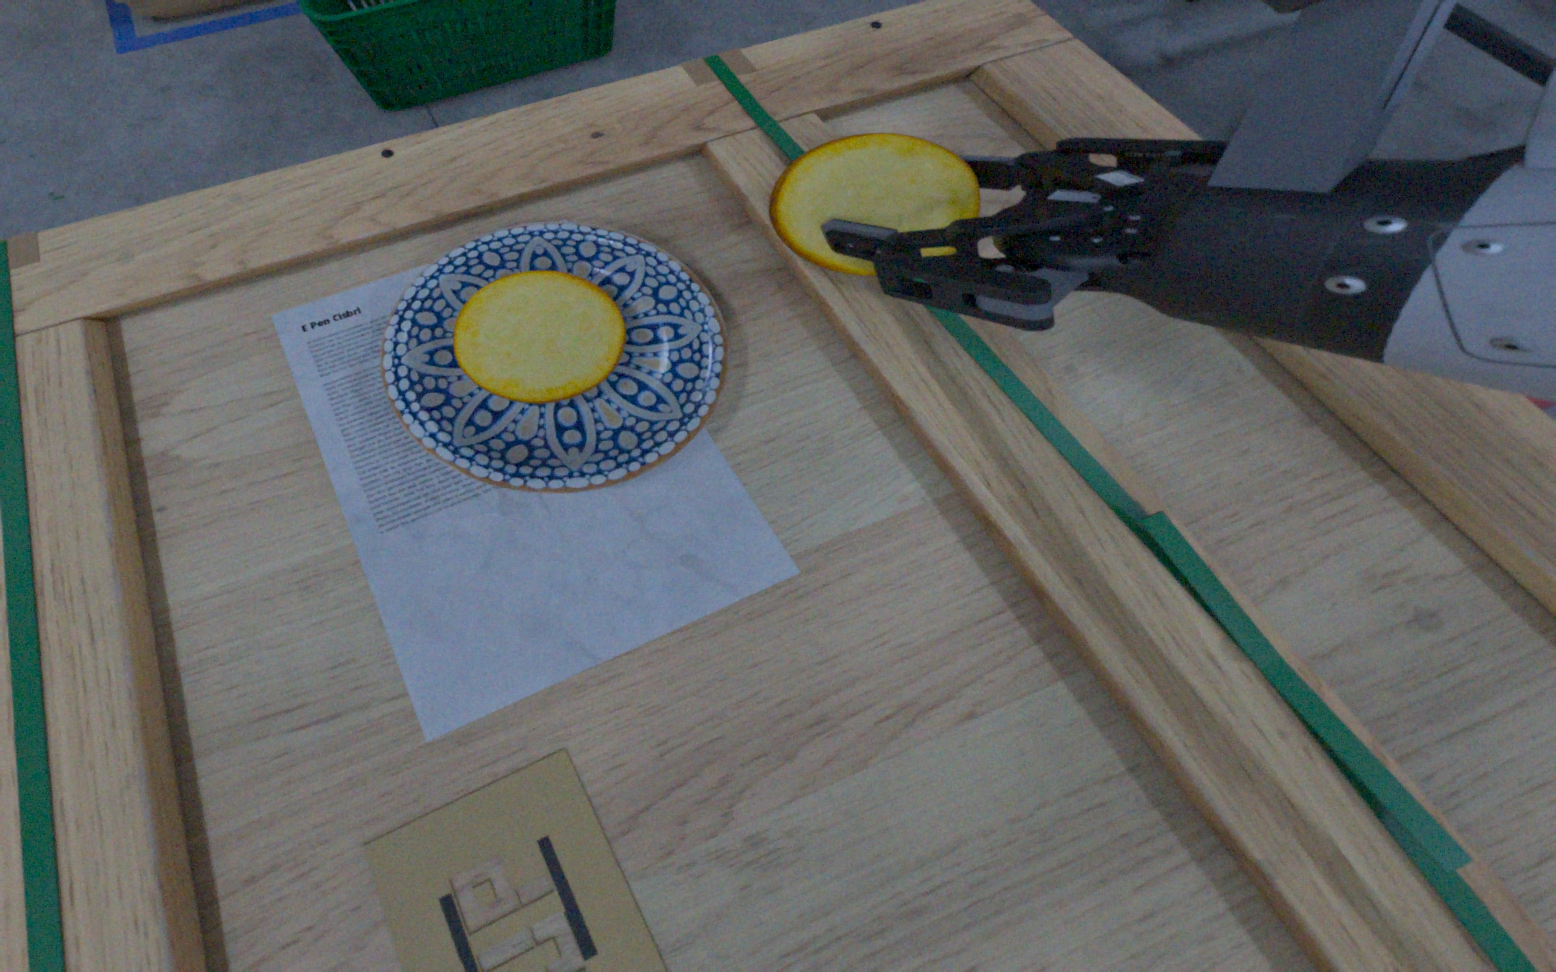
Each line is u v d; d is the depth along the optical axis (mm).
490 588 270
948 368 297
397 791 238
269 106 1094
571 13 983
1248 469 290
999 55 393
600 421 298
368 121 1075
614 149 360
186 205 345
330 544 279
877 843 230
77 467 279
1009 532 263
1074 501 268
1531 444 278
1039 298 169
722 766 241
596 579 271
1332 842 216
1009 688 252
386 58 937
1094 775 238
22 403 293
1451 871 187
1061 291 177
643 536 279
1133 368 314
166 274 325
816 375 314
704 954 216
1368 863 213
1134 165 224
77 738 233
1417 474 281
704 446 297
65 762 229
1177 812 233
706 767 241
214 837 232
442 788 238
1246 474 289
